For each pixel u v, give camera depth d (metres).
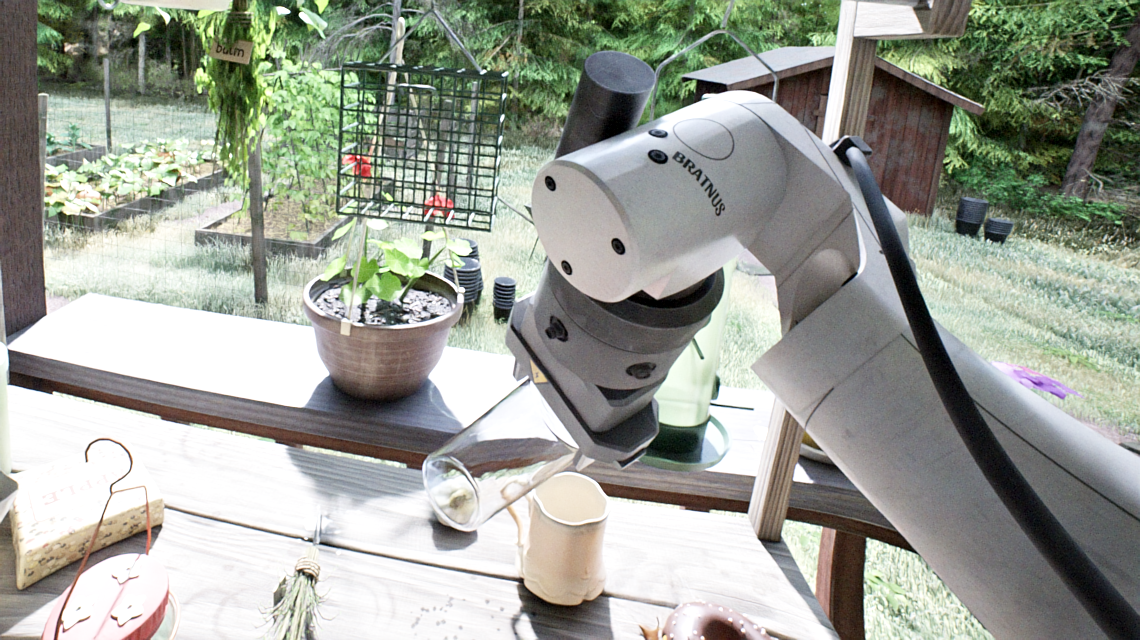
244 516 0.630
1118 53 12.050
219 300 4.776
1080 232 9.850
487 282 5.890
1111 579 0.183
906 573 2.746
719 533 0.646
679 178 0.253
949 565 0.202
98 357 0.915
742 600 0.565
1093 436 0.200
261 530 0.618
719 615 0.501
